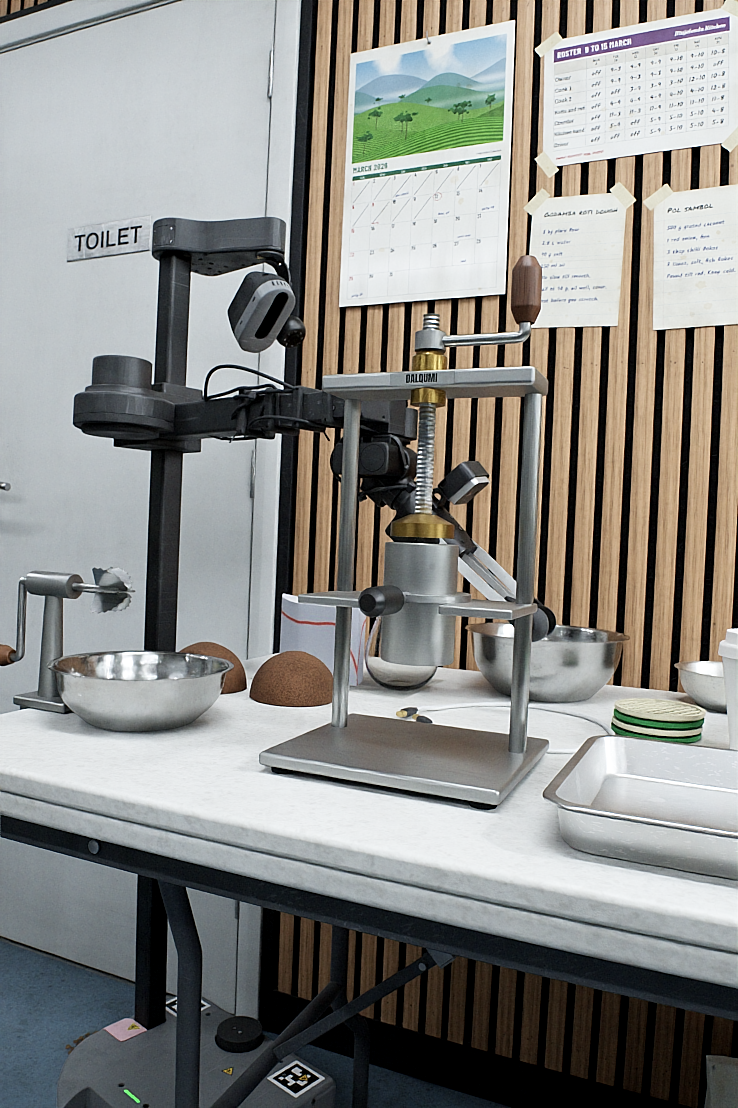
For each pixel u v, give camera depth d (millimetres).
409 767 667
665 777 707
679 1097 1235
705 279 1219
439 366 719
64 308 1732
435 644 708
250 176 1545
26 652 1777
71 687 792
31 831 728
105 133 1688
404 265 1409
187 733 818
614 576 1277
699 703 1051
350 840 550
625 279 1268
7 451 1798
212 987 1585
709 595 1232
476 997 1367
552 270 1312
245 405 1043
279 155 1502
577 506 1299
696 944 459
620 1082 1282
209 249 1228
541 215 1319
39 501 1760
